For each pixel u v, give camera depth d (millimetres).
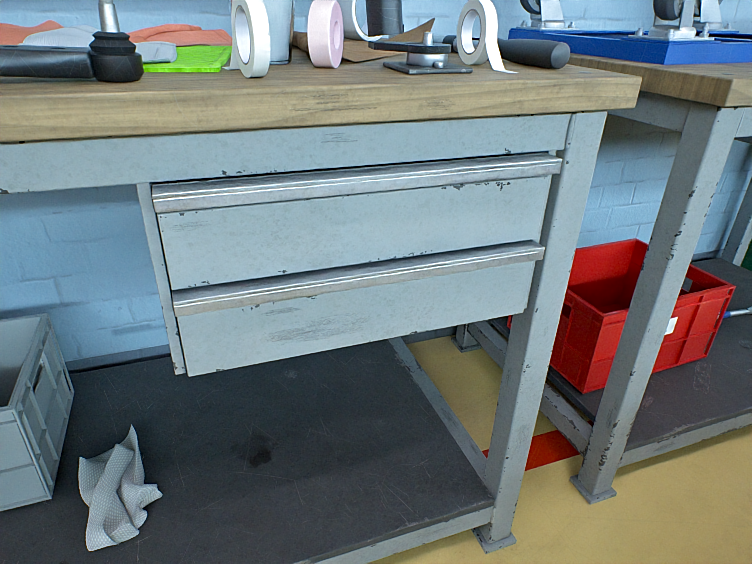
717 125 732
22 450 852
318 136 523
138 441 1043
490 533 985
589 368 1147
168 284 549
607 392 1012
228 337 590
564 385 1225
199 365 594
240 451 1026
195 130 459
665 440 1108
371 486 958
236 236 538
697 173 766
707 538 1034
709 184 782
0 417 813
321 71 574
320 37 561
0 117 405
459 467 1002
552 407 1194
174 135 477
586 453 1098
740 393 1212
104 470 927
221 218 523
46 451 941
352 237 585
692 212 798
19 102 405
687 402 1181
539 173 611
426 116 527
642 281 891
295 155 524
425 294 660
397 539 894
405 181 555
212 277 550
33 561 818
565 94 571
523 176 605
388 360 1296
